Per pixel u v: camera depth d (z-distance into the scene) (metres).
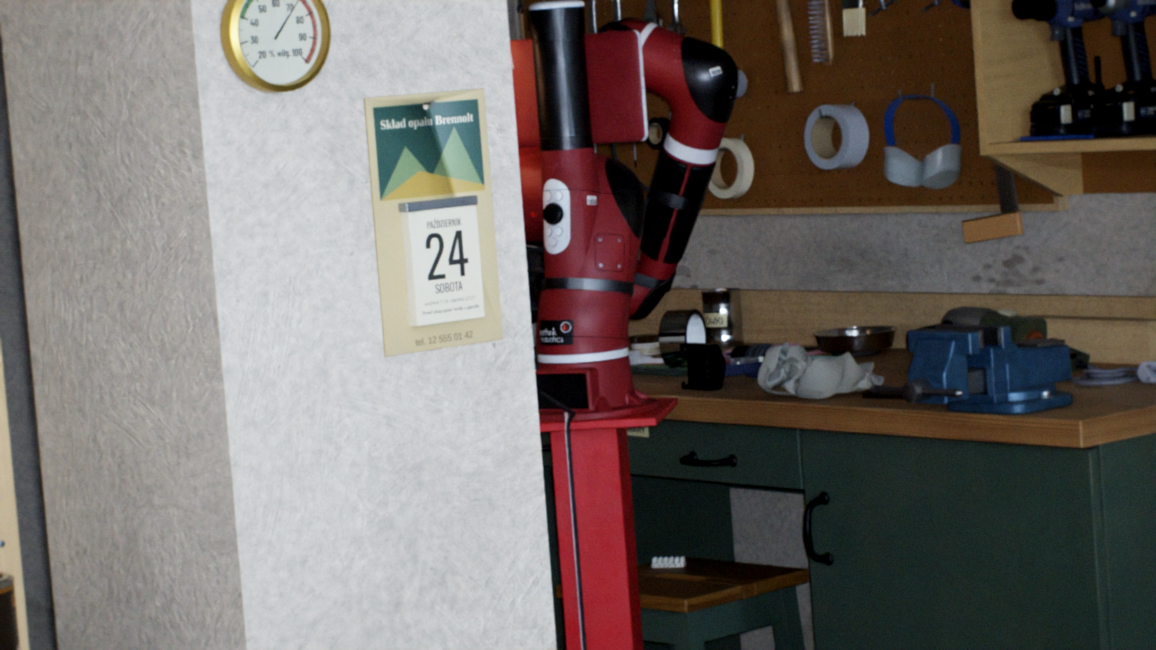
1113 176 4.876
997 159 4.798
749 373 4.900
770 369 4.662
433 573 3.020
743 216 5.607
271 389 2.892
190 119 2.850
